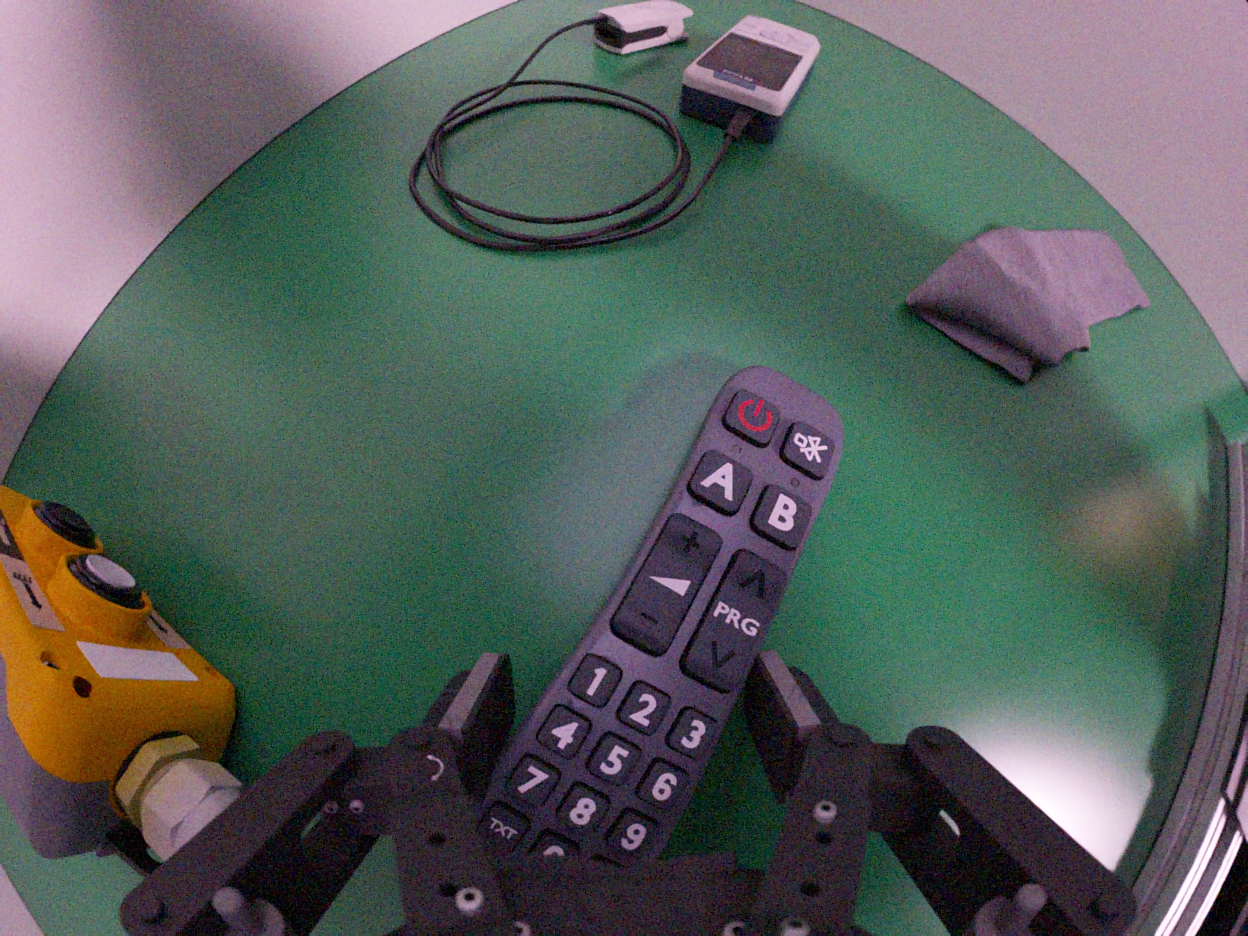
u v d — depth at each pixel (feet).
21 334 0.407
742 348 0.537
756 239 0.594
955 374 0.540
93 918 0.222
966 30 0.713
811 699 0.314
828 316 0.557
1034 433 0.518
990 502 0.486
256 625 0.427
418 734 0.254
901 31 0.849
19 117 0.189
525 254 0.575
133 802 0.202
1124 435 0.526
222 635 0.420
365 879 0.347
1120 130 0.577
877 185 0.653
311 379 0.517
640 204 0.608
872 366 0.537
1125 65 0.415
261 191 0.636
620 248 0.580
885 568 0.461
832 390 0.524
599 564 0.460
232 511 0.464
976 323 0.531
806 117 0.708
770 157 0.657
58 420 0.498
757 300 0.560
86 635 0.251
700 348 0.536
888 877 0.351
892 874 0.352
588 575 0.456
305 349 0.531
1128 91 0.467
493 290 0.557
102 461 0.478
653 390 0.518
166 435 0.492
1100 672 0.411
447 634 0.435
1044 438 0.516
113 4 0.206
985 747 0.394
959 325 0.557
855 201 0.634
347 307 0.550
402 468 0.485
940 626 0.441
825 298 0.566
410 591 0.446
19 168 0.248
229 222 0.615
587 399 0.513
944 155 0.711
